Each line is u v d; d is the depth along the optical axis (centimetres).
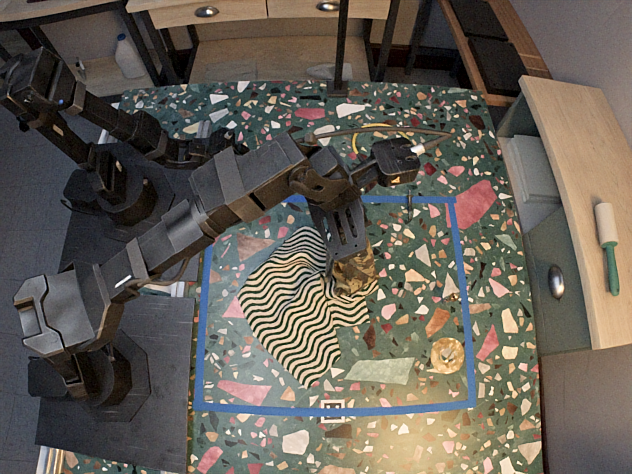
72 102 46.3
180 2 112.5
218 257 79.8
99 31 172.9
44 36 162.1
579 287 71.0
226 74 174.9
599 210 69.5
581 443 94.2
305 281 77.2
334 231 41.0
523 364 69.3
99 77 178.8
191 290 76.9
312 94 98.1
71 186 77.3
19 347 143.8
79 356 56.4
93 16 162.5
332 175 36.2
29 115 45.3
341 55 85.3
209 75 174.9
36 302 31.8
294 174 31.9
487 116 95.8
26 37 165.7
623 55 80.5
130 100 99.0
